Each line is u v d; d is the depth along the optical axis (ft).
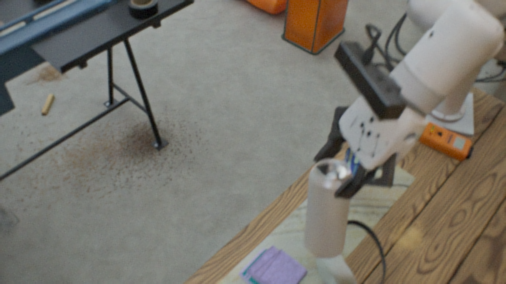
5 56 5.496
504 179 4.121
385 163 2.158
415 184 4.052
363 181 2.228
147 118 8.282
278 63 9.370
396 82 2.044
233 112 8.456
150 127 8.149
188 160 7.719
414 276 3.497
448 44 1.903
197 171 7.583
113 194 7.235
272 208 3.843
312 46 9.431
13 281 6.260
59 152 7.718
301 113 8.506
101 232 6.804
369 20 10.451
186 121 8.272
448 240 3.705
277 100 8.696
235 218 7.049
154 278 6.386
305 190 3.970
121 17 5.982
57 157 7.650
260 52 9.569
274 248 3.573
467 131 4.432
